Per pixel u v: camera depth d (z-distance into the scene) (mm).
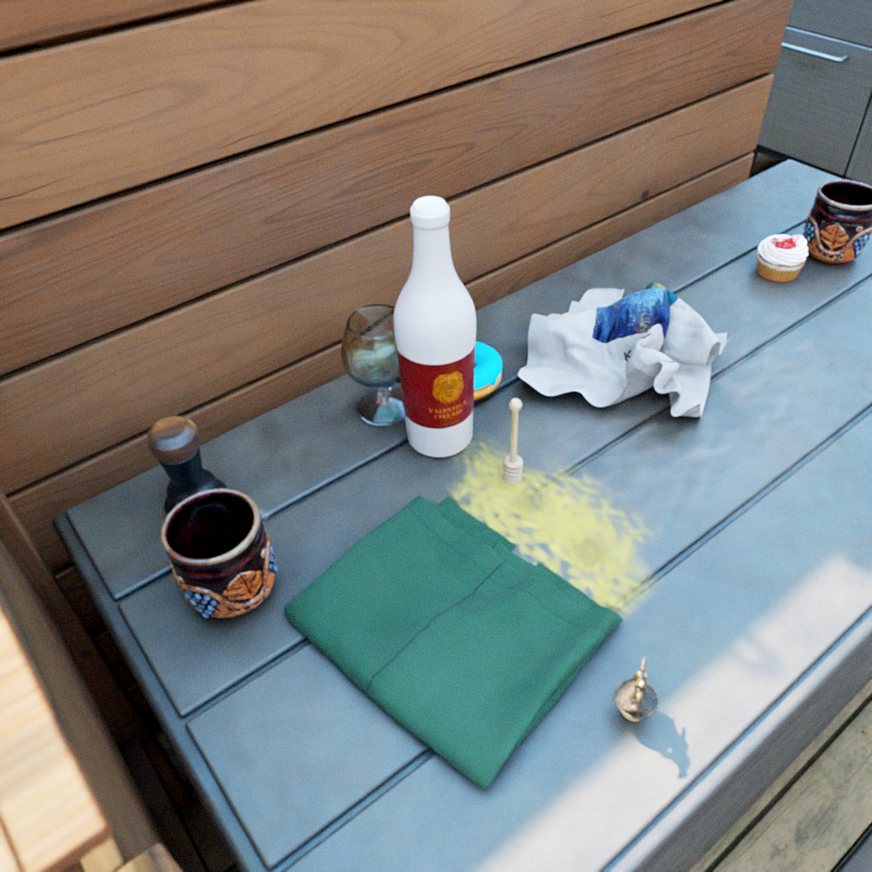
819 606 703
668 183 1336
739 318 1027
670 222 1216
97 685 933
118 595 736
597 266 1129
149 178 775
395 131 928
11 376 801
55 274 768
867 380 928
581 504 800
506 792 592
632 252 1155
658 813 579
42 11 643
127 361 870
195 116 770
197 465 763
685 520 781
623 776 598
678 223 1213
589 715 635
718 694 645
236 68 770
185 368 924
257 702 652
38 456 864
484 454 857
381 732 630
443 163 1001
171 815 954
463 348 757
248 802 593
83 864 425
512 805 585
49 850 280
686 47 1174
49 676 544
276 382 1025
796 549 750
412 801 590
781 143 2451
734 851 1134
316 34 802
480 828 574
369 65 860
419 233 691
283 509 815
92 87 698
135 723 1016
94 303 809
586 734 624
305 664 677
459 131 989
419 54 892
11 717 305
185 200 811
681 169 1338
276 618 712
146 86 726
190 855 920
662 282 1094
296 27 785
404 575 731
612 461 843
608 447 868
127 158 751
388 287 1058
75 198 741
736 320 1023
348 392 941
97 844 290
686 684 652
